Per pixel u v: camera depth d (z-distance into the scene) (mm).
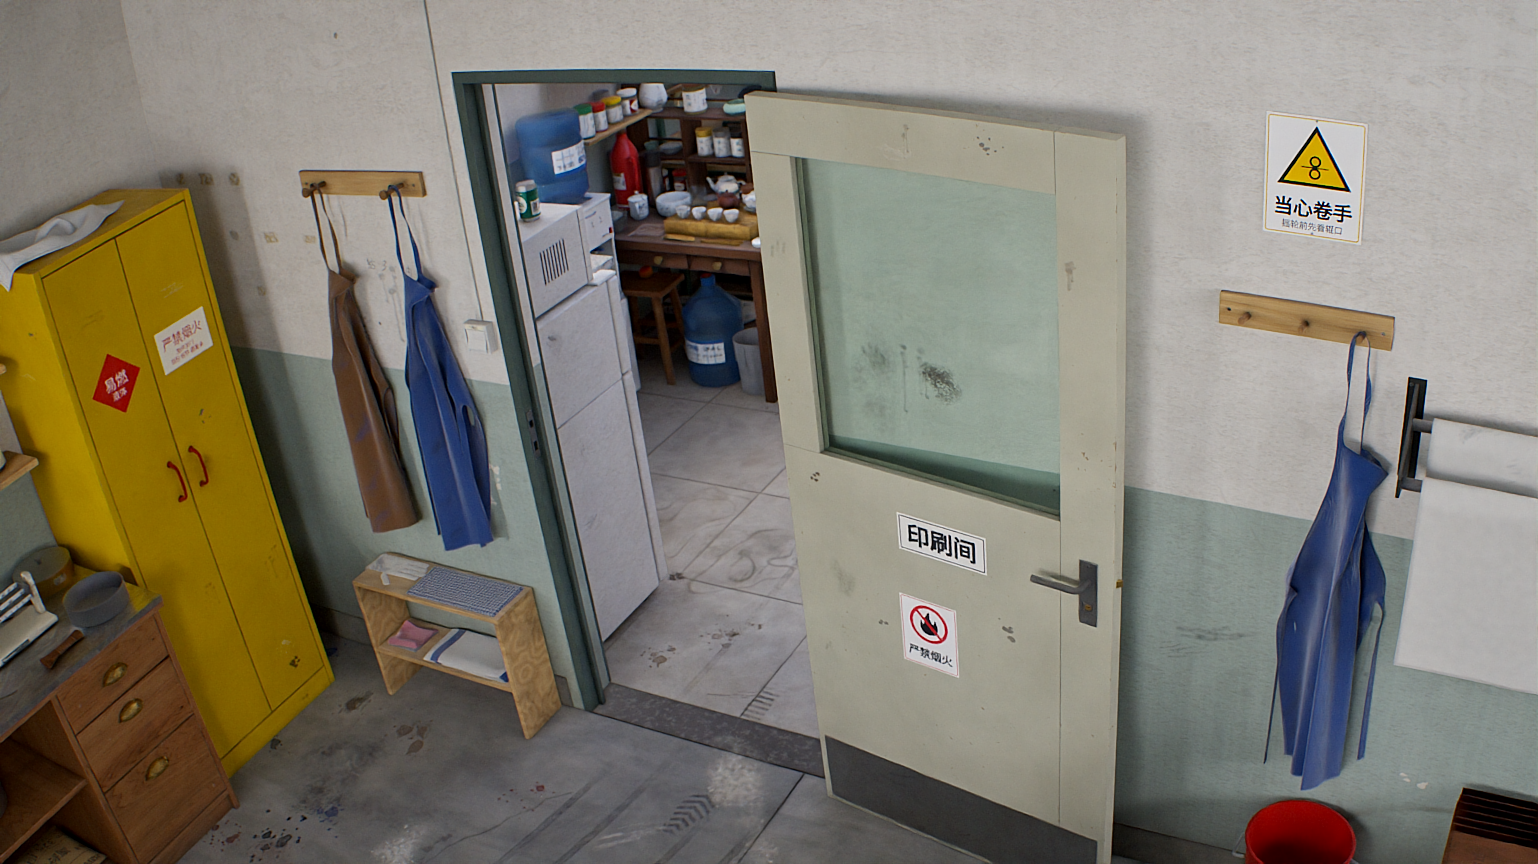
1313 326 2758
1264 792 3494
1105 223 2629
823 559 3574
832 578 3592
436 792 4199
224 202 3951
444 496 4014
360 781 4255
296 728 4489
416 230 3672
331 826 4088
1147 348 2971
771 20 2900
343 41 3412
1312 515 3015
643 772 4232
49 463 3702
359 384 3990
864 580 3528
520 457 3979
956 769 3701
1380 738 3252
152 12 3647
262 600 4309
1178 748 3535
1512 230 2478
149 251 3598
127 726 3692
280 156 3742
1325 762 3227
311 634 4549
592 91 6020
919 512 3302
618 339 4465
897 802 3916
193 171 3939
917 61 2820
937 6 2731
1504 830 3051
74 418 3498
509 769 4273
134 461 3714
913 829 3941
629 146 6115
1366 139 2509
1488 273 2547
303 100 3586
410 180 3558
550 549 4141
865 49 2852
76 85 3622
